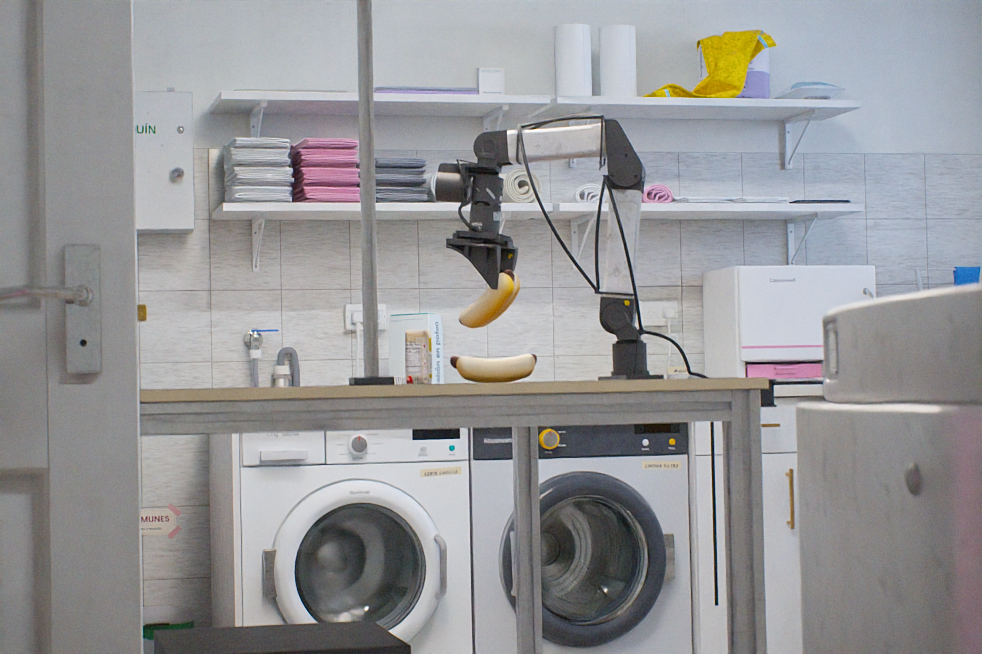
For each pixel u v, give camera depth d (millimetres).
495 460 5310
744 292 5724
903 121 6235
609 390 3044
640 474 5401
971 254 6273
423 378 3797
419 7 5884
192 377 5688
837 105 5881
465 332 5880
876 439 1666
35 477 2382
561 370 5945
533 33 5964
